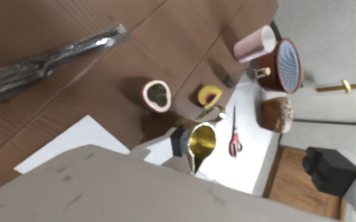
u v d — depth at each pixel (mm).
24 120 143
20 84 138
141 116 210
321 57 654
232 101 449
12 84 138
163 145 81
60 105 159
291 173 1964
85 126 169
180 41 251
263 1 421
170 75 239
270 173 2221
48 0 154
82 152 62
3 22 136
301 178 1842
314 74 742
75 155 61
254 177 514
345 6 477
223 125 424
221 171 416
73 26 167
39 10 150
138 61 209
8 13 137
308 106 2058
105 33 185
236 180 455
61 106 159
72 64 165
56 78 157
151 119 219
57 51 158
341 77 676
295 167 1974
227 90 321
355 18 487
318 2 508
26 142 143
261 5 413
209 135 216
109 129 186
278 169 2125
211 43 295
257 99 533
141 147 73
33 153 146
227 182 430
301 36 630
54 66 156
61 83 160
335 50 600
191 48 265
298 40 651
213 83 296
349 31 524
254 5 392
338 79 692
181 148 86
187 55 259
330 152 56
